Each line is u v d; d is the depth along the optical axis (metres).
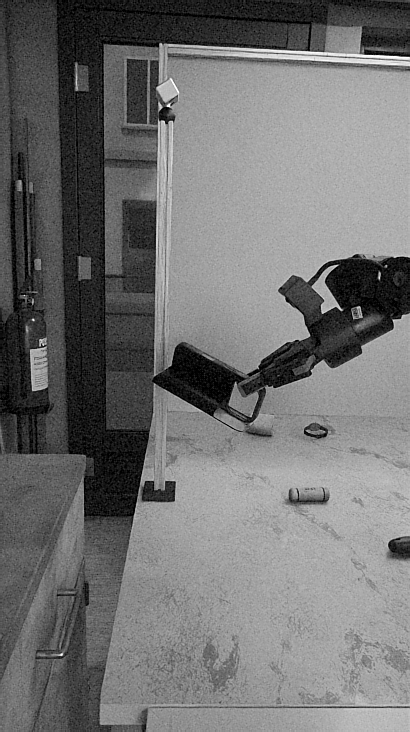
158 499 0.920
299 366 0.647
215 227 1.300
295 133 1.254
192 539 0.808
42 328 1.865
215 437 1.237
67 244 2.067
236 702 0.523
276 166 1.270
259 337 1.373
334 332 0.666
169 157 0.802
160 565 0.740
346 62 1.202
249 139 1.253
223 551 0.779
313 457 1.142
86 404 2.243
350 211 1.303
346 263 0.677
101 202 2.051
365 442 1.243
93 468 2.314
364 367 1.403
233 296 1.344
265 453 1.154
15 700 0.528
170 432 1.258
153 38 1.916
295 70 1.220
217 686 0.541
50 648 0.682
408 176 1.287
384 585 0.715
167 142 0.801
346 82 1.230
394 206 1.304
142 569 0.729
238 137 1.251
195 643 0.598
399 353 1.397
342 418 1.413
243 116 1.240
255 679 0.552
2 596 0.544
